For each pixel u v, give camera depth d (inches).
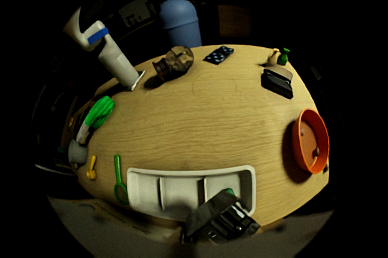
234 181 7.44
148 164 9.41
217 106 10.32
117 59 9.51
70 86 52.95
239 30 56.97
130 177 8.19
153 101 12.19
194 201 7.37
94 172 9.77
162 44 66.62
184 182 8.16
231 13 42.14
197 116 10.31
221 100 10.49
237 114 9.63
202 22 52.12
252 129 8.82
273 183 6.53
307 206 14.67
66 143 21.46
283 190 5.90
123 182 9.05
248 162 7.87
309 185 4.72
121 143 10.96
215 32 73.56
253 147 8.23
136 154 10.04
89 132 13.80
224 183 7.55
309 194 4.21
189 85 12.01
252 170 6.57
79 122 20.72
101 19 27.50
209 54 13.11
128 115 12.32
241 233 2.84
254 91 10.20
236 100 10.19
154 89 12.99
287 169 6.57
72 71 49.59
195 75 12.51
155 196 7.98
